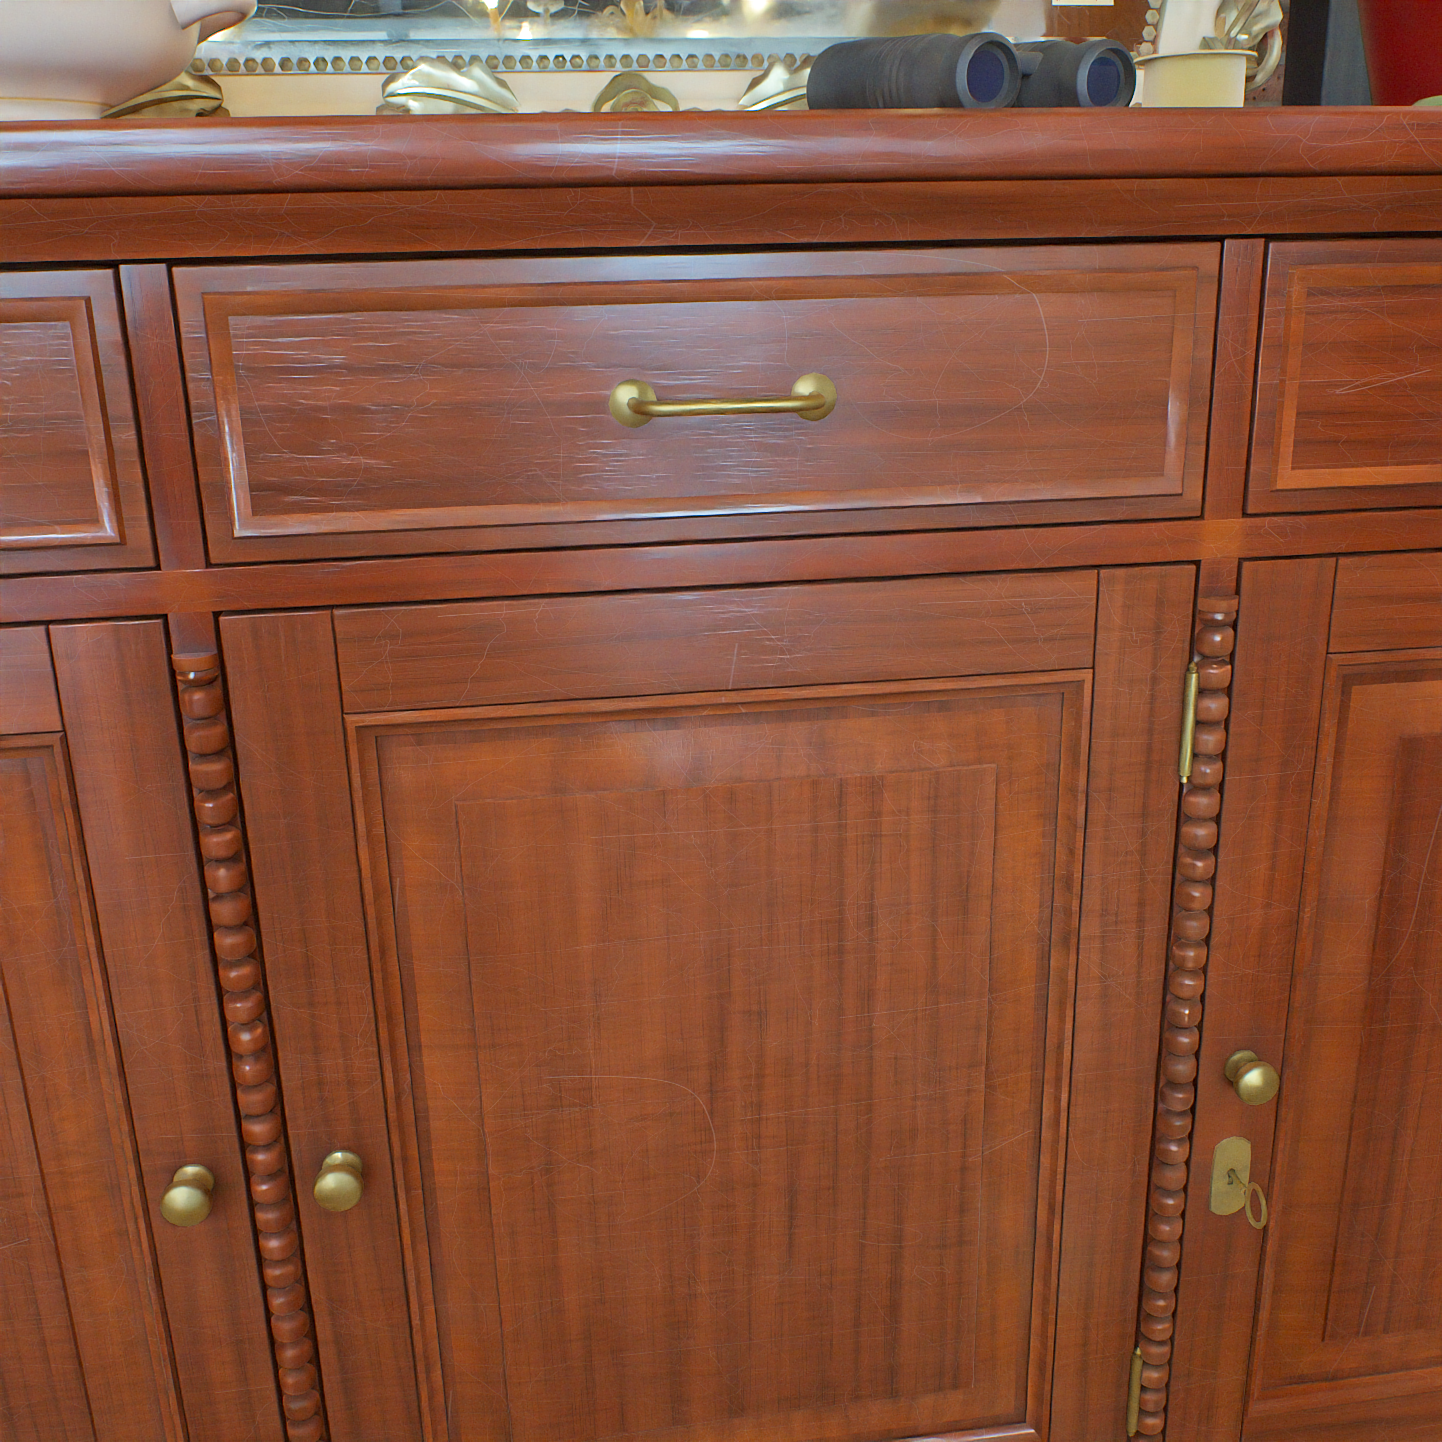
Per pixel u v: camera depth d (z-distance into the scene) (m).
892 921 0.809
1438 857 0.847
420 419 0.691
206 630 0.707
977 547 0.749
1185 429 0.742
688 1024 0.810
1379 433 0.761
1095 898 0.821
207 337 0.665
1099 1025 0.847
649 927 0.789
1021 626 0.765
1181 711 0.793
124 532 0.687
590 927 0.784
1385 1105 0.896
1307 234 0.727
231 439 0.678
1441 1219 0.930
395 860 0.764
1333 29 1.202
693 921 0.792
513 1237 0.836
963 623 0.760
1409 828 0.838
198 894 0.746
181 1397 0.845
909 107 0.766
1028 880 0.819
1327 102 1.219
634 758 0.763
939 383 0.720
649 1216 0.845
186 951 0.755
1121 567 0.766
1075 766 0.796
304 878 0.752
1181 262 0.719
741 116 0.649
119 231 0.640
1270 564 0.775
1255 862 0.829
